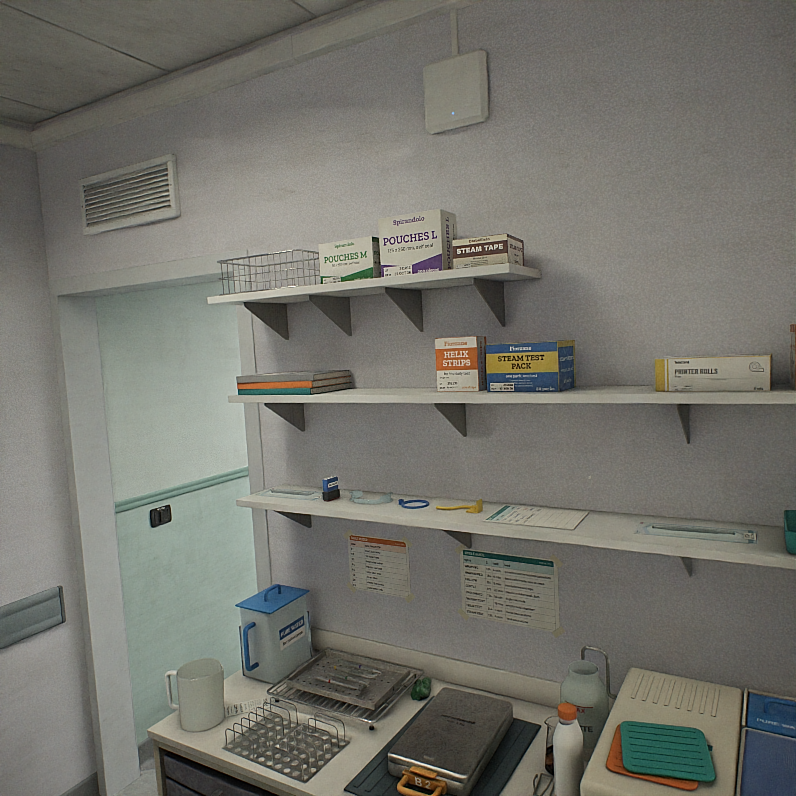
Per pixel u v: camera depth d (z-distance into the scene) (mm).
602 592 1549
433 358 1714
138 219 2204
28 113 2349
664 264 1406
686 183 1368
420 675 1757
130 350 2849
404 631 1851
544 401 1356
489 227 1598
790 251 1287
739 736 1218
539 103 1506
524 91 1520
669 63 1361
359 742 1529
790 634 1356
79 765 2637
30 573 2466
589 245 1481
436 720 1506
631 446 1480
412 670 1832
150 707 2936
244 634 1786
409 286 1571
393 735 1550
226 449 3344
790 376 1262
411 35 1651
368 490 1864
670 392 1251
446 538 1750
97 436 2654
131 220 2223
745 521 1377
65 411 2554
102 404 2674
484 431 1661
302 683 1741
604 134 1440
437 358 1555
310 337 1913
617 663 1549
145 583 2914
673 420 1429
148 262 2234
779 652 1370
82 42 1843
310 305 1901
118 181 2258
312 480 1965
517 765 1418
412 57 1655
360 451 1864
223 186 2024
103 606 2676
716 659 1435
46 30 1765
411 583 1822
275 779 1415
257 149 1941
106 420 2688
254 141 1944
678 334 1406
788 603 1352
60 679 2568
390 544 1842
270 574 2087
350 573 1926
